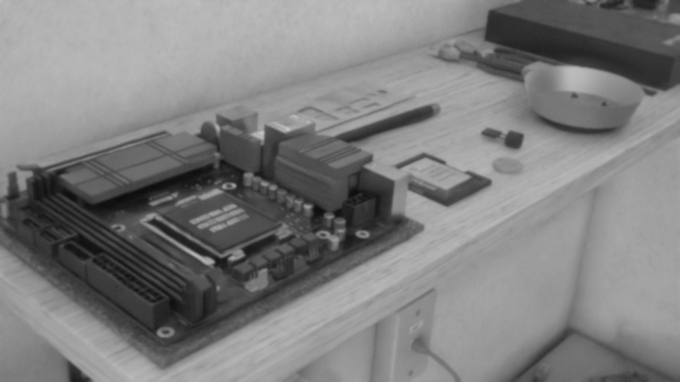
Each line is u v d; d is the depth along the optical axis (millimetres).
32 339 591
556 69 684
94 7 535
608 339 1352
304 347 394
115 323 382
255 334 389
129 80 574
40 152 543
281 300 407
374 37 754
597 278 1332
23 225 434
